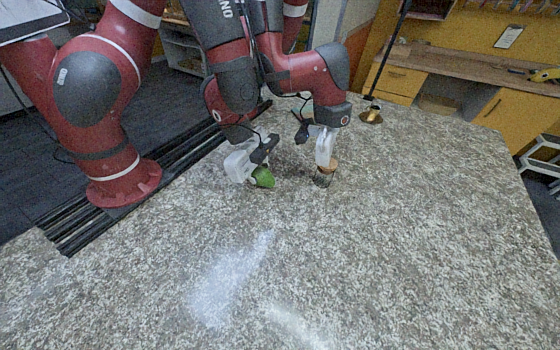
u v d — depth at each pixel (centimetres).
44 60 35.3
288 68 43.3
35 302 42.4
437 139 92.9
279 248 52.9
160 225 56.2
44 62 35.3
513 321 43.6
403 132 95.9
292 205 62.9
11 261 47.9
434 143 90.5
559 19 158.1
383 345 39.8
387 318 43.0
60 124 39.1
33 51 33.8
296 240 54.7
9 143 212.0
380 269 50.2
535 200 186.5
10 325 39.6
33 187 172.6
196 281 46.5
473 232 58.8
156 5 45.7
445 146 89.2
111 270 47.4
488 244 56.3
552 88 148.0
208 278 47.1
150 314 41.8
